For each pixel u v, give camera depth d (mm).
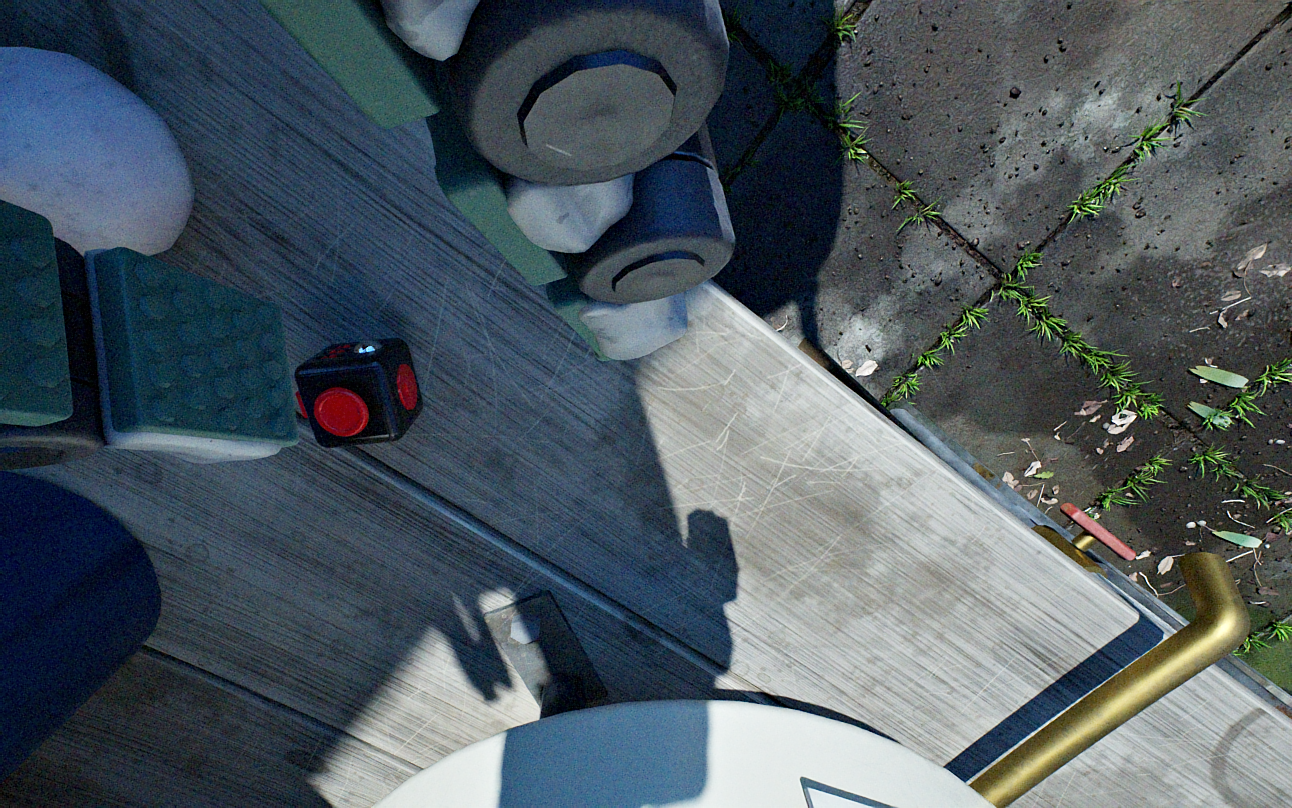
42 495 264
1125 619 309
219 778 343
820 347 1085
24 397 63
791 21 900
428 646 312
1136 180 990
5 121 178
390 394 227
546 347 253
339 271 241
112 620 267
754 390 262
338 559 291
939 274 1040
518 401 262
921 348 1089
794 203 993
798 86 936
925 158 971
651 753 223
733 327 251
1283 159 987
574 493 280
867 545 292
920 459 275
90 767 336
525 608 298
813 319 1066
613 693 325
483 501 281
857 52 916
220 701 323
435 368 256
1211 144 975
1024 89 940
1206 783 349
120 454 269
